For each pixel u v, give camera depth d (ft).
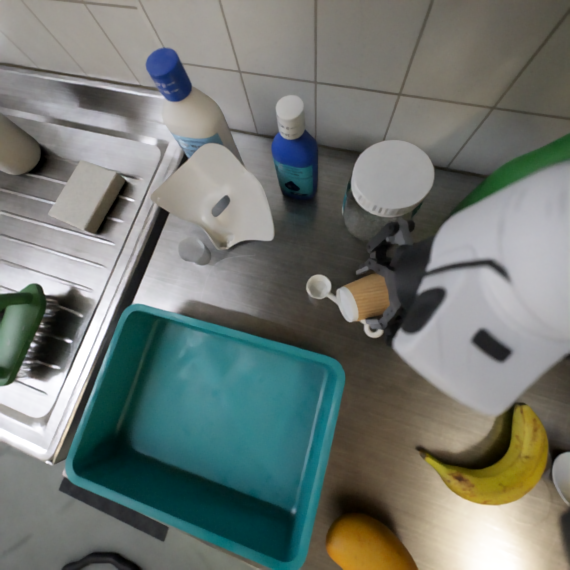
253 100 1.253
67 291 1.435
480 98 0.939
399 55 0.884
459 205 1.164
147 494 1.011
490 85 0.890
